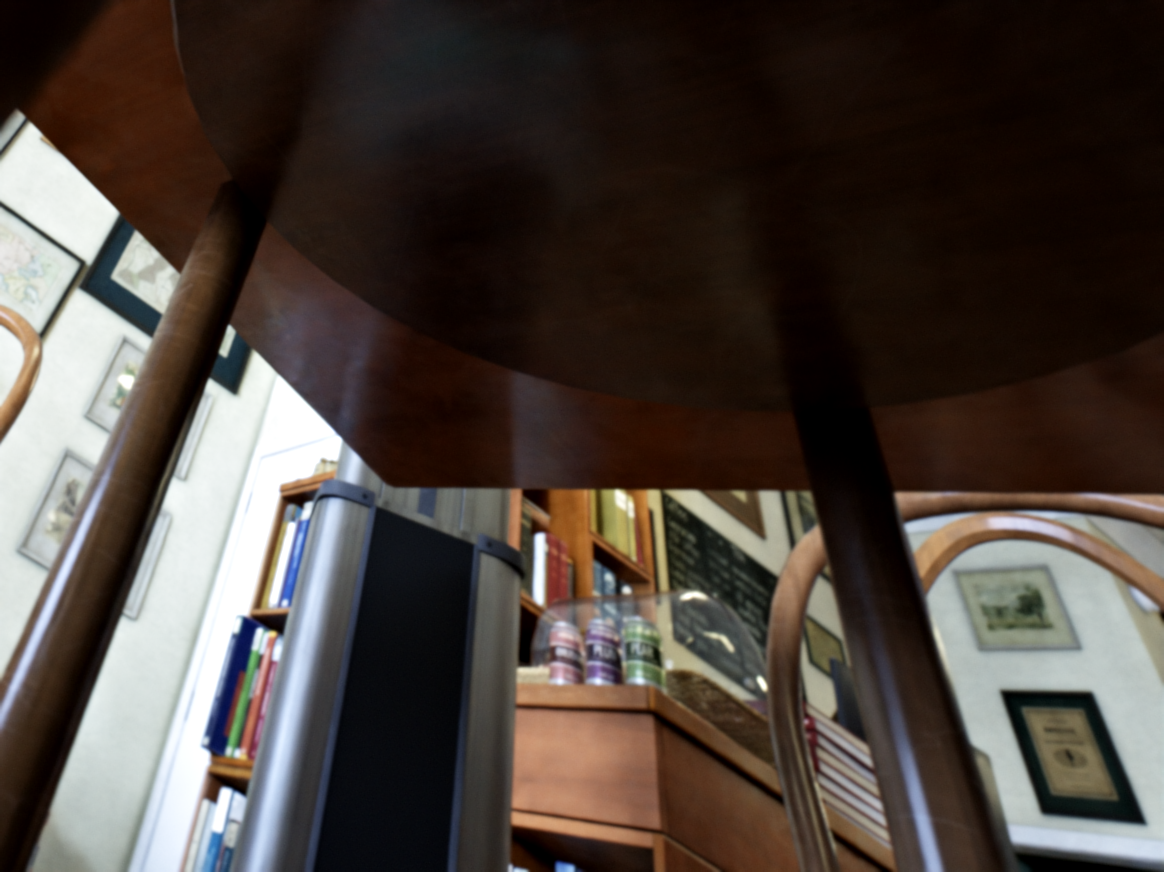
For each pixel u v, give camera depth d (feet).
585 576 9.359
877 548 1.159
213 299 1.330
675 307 1.282
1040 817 12.493
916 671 1.046
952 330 1.135
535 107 1.128
